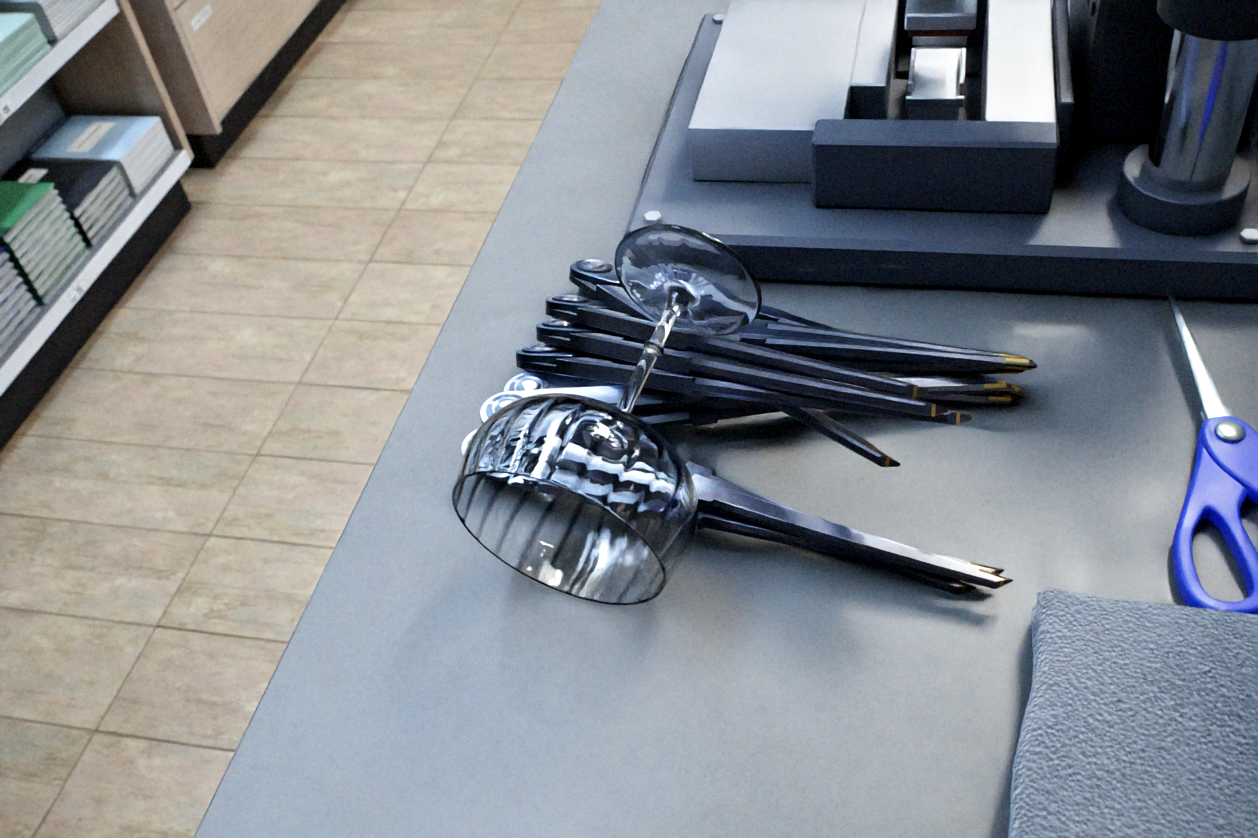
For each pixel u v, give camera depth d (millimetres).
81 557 1820
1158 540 512
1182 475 536
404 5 3041
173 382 2089
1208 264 596
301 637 530
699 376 548
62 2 2044
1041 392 582
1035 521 527
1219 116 568
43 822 1506
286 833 464
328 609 539
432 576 546
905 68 743
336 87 2777
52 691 1649
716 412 576
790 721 472
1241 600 487
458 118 2613
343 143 2594
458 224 2327
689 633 507
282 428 1972
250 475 1903
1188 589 483
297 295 2226
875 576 517
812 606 510
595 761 470
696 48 801
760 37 728
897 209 649
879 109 686
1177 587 495
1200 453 530
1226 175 597
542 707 490
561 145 792
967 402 579
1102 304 621
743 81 694
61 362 2139
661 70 846
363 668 514
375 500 584
